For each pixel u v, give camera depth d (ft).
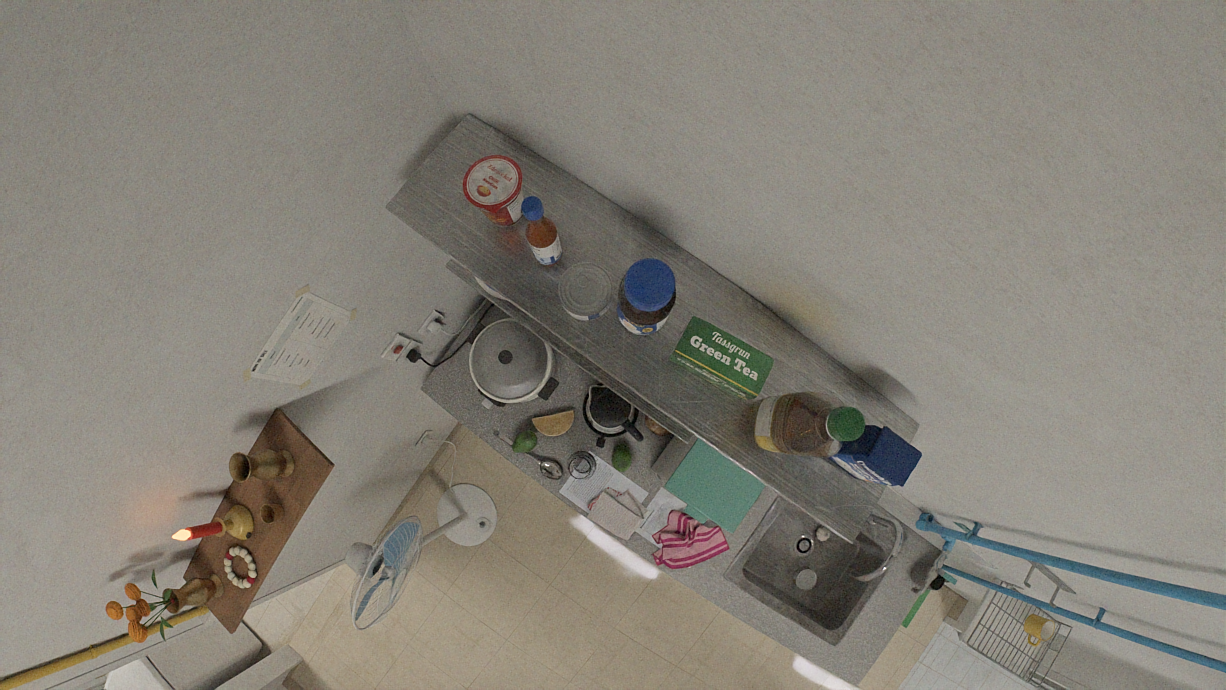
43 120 0.810
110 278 1.365
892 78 0.902
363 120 2.253
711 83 1.317
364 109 2.207
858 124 1.093
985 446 2.050
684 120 1.567
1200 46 0.351
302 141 1.975
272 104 1.684
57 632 1.540
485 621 7.240
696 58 1.257
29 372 1.118
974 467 2.346
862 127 1.092
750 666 7.165
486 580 7.371
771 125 1.318
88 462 1.574
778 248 1.919
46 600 1.433
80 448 1.501
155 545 2.301
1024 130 0.759
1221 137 0.413
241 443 2.804
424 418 6.020
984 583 4.063
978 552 3.813
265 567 2.780
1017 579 3.647
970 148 0.904
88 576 1.747
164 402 1.969
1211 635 1.446
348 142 2.261
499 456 7.744
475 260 2.516
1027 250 1.003
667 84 1.445
